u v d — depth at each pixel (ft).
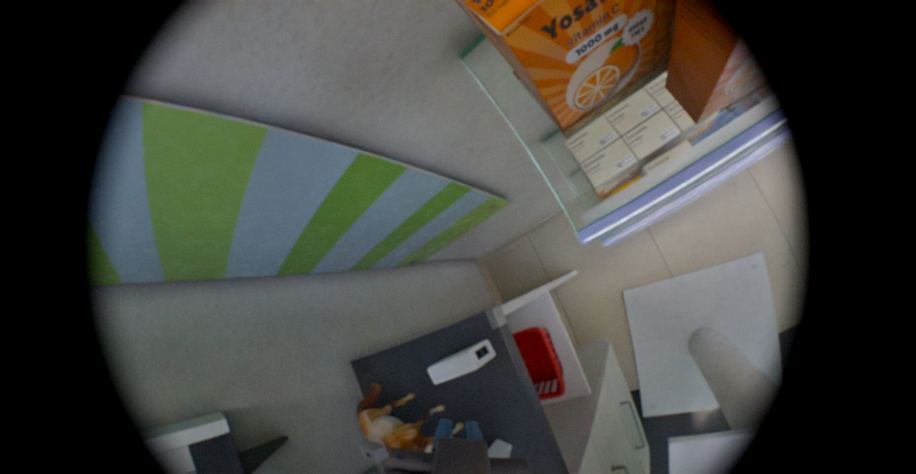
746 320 2.073
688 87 0.360
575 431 1.499
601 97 0.485
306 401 1.571
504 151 1.609
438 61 0.838
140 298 1.035
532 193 2.523
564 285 3.693
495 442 1.120
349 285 2.374
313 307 1.997
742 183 2.142
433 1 0.611
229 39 0.463
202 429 0.585
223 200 0.899
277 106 0.735
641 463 1.966
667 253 2.799
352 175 1.163
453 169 1.595
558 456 0.984
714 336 2.062
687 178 0.441
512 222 3.215
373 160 1.129
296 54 0.606
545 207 3.165
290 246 1.501
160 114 0.468
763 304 1.945
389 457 0.450
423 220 1.963
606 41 0.331
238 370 1.340
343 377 1.880
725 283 2.279
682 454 0.591
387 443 1.045
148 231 0.779
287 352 1.658
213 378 1.195
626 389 2.691
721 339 1.935
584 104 0.493
